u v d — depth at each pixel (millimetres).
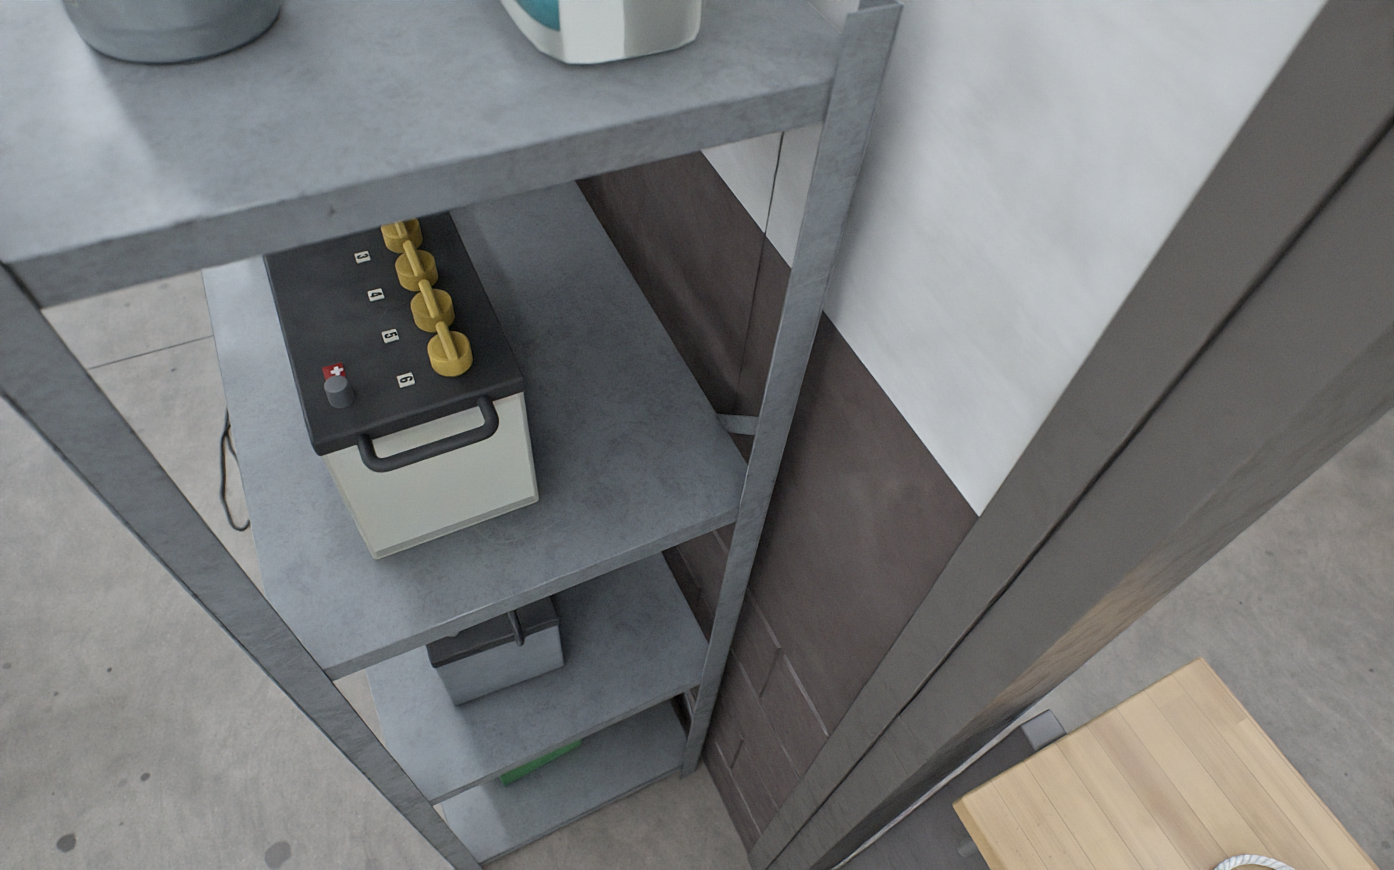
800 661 1039
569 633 1297
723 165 795
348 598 776
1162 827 752
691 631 1316
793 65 489
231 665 1813
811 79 482
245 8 447
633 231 1097
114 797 1640
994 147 473
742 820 1616
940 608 677
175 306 2408
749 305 843
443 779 1155
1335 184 314
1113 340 431
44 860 1566
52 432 419
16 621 1829
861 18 456
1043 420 508
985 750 1842
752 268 809
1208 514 452
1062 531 523
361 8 489
